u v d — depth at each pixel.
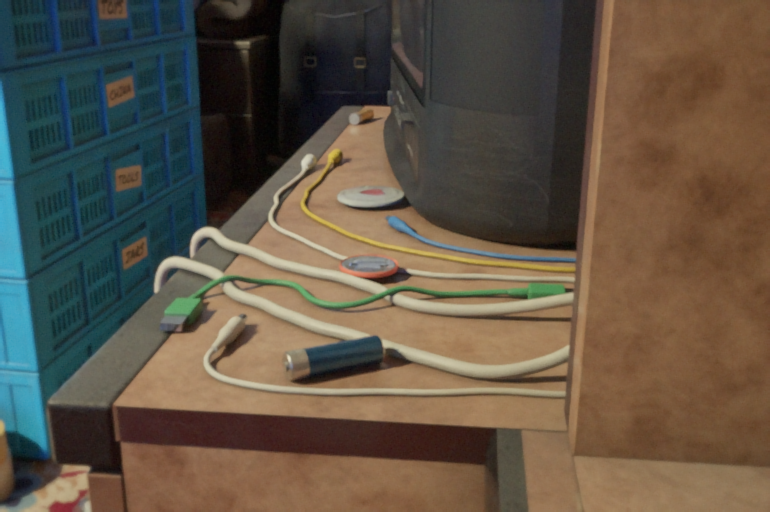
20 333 1.102
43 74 1.088
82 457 0.401
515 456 0.352
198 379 0.415
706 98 0.305
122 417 0.392
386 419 0.380
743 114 0.305
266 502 0.399
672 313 0.331
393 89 0.993
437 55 0.620
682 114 0.307
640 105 0.308
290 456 0.390
